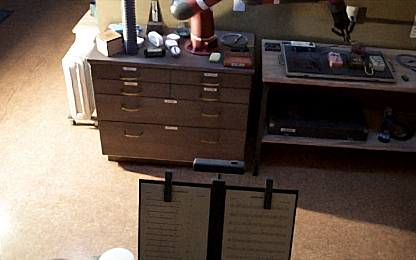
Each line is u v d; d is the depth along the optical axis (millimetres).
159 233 1399
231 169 1224
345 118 2900
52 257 2392
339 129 2821
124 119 2763
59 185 2820
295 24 2870
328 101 3048
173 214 1382
